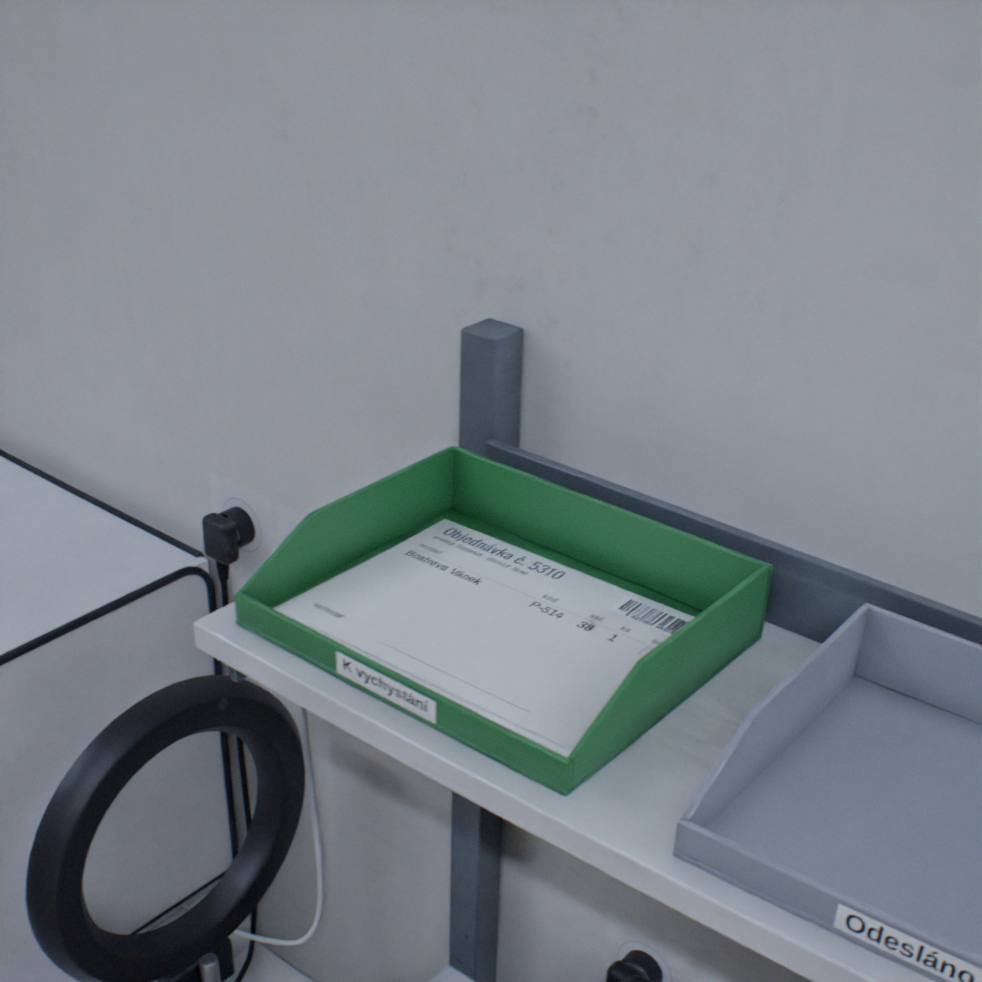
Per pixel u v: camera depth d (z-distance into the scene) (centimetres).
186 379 116.2
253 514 116.7
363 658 72.2
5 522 125.8
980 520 74.2
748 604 75.8
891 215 71.4
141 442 124.0
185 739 125.6
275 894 137.8
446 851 116.3
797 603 78.7
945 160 68.4
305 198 99.2
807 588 77.9
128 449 125.8
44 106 116.1
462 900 111.2
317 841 124.5
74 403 129.2
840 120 71.3
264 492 114.7
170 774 125.5
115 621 114.1
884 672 73.8
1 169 123.9
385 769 117.6
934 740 69.9
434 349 96.3
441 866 117.5
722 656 75.2
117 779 98.9
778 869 58.5
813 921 58.3
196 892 133.4
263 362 108.8
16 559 119.9
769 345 79.1
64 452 133.6
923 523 76.6
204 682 105.1
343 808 124.0
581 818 64.5
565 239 85.7
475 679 73.3
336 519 82.2
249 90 99.0
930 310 71.9
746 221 77.1
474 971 113.9
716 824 63.7
